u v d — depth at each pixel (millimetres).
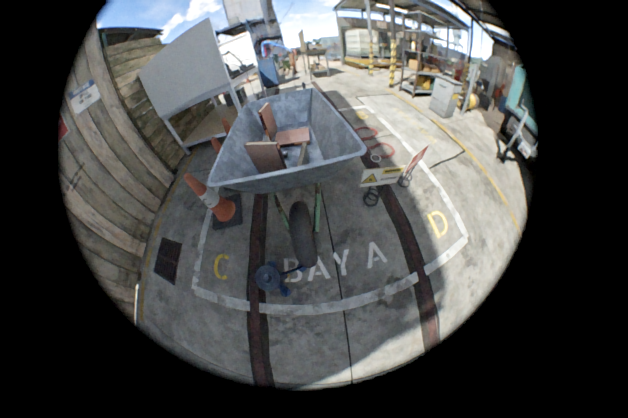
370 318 268
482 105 1240
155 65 803
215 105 2641
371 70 3084
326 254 629
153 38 844
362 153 392
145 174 894
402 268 428
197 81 1068
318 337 239
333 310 362
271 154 553
